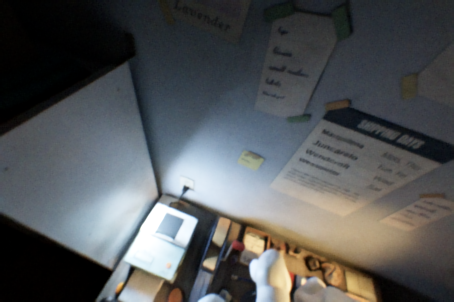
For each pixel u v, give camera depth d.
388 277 0.962
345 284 0.915
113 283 0.757
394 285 1.008
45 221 0.403
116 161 0.565
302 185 0.653
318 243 0.932
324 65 0.373
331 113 0.438
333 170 0.561
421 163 0.458
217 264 0.780
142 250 0.747
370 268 0.952
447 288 0.856
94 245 0.612
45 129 0.335
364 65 0.354
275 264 0.520
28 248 1.459
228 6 0.352
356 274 0.954
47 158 0.358
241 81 0.452
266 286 0.486
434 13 0.281
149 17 0.412
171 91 0.539
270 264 0.517
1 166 0.292
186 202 1.076
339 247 0.895
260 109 0.489
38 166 0.347
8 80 0.331
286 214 0.829
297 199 0.724
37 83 0.348
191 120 0.597
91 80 0.394
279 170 0.637
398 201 0.571
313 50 0.361
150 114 0.636
